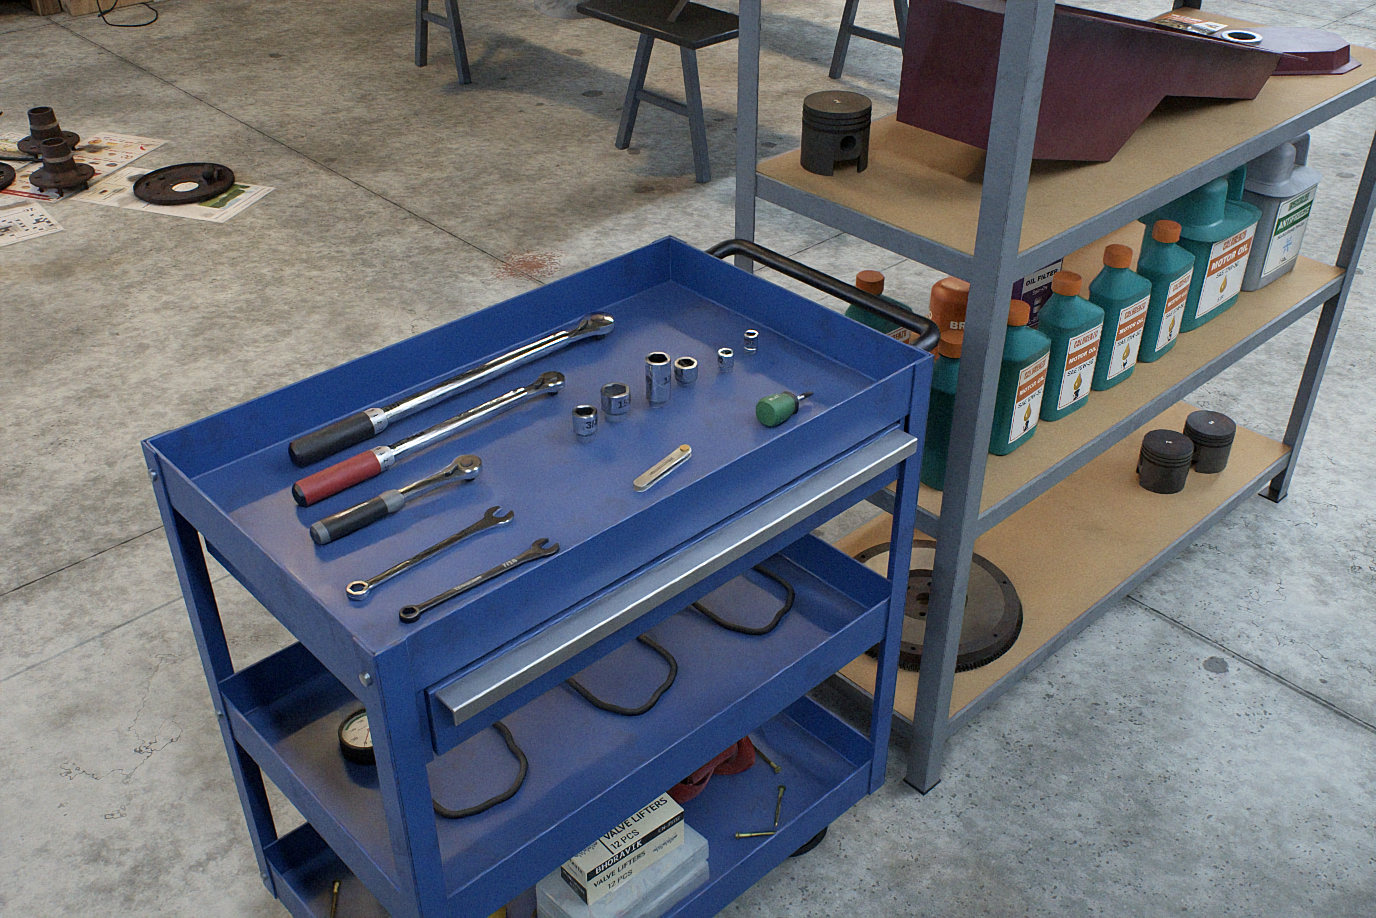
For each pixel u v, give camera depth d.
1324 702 2.289
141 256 3.774
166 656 2.397
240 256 3.771
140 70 5.160
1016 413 1.952
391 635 1.253
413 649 1.166
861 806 2.103
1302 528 2.698
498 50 5.339
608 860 1.683
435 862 1.308
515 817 1.523
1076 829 2.063
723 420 1.563
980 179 1.838
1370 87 2.185
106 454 2.939
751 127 1.824
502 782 1.566
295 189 4.170
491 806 1.531
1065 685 2.326
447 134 4.563
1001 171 1.545
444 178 4.239
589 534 1.382
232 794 2.129
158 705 2.295
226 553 1.346
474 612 1.200
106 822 2.083
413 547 1.365
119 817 2.091
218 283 3.631
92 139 4.534
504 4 5.888
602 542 1.284
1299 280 2.466
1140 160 1.893
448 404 1.595
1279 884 1.976
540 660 1.245
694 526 1.376
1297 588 2.542
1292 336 3.360
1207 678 2.339
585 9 3.756
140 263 3.736
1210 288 2.275
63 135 4.396
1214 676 2.343
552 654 1.253
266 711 1.664
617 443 1.523
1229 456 2.700
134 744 2.220
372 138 4.534
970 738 2.223
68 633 2.450
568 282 1.733
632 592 1.324
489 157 4.386
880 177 1.845
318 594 1.303
